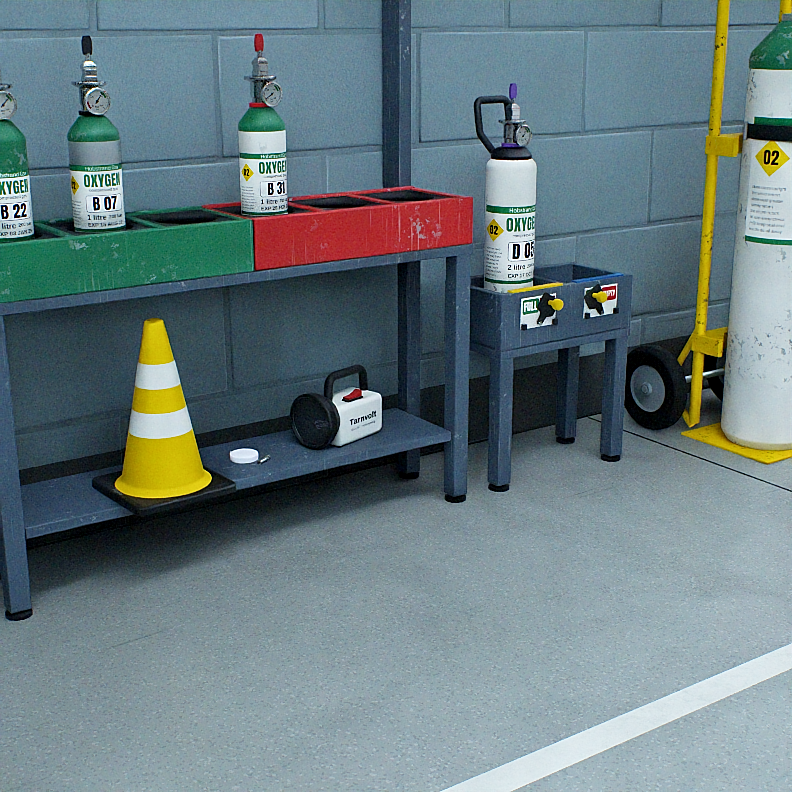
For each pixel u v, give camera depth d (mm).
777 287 2634
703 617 2000
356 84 2417
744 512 2424
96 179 1959
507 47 2601
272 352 2454
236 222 2047
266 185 2133
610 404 2667
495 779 1575
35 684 1804
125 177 2196
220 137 2283
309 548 2265
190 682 1808
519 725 1696
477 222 2670
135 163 2202
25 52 2046
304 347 2494
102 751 1639
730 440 2812
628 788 1556
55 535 2283
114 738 1668
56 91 2091
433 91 2522
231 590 2099
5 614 2004
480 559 2217
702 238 2740
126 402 2302
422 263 2612
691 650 1895
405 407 2559
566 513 2422
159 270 1989
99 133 1943
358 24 2388
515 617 2002
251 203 2145
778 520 2385
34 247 1865
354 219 2176
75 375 2232
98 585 2120
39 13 2044
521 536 2315
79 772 1593
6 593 1991
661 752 1632
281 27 2297
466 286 2359
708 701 1753
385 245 2227
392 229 2227
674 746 1646
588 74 2747
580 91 2744
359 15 2384
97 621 1993
